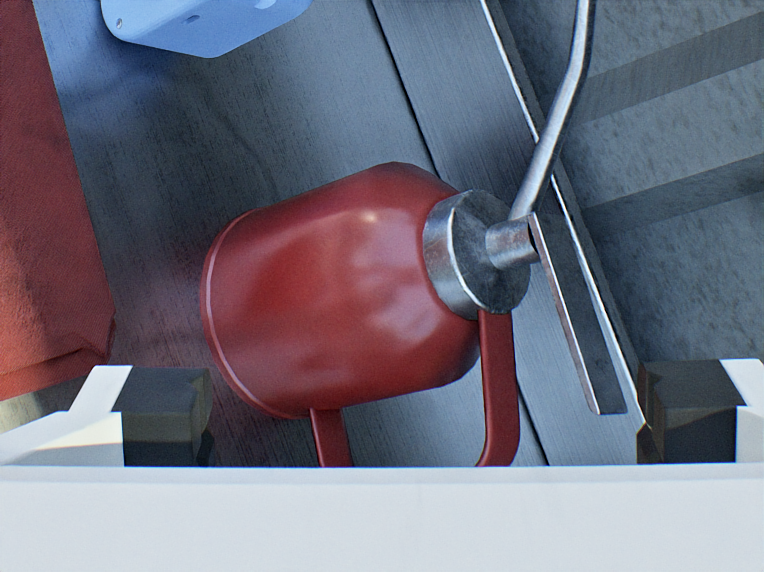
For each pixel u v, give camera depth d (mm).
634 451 570
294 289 468
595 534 106
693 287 622
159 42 503
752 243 599
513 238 441
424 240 453
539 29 656
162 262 498
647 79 609
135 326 480
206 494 116
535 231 435
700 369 162
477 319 457
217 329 496
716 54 584
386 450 540
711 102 579
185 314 497
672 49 609
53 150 462
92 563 105
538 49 658
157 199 506
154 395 161
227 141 540
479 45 591
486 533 107
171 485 117
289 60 580
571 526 108
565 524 108
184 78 536
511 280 454
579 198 630
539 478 117
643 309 641
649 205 618
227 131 542
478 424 581
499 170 594
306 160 566
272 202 545
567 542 105
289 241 478
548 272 429
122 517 112
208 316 498
